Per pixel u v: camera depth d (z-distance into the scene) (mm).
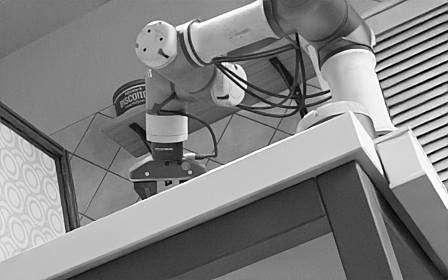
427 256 870
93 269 739
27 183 2211
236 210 708
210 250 703
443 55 2280
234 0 3107
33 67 3383
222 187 709
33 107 3305
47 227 2215
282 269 829
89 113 3182
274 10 1211
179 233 720
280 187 697
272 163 700
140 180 1469
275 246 702
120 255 734
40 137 2306
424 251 863
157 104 1425
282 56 2727
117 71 3202
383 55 2344
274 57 2718
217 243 703
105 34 3294
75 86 3258
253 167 705
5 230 2028
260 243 692
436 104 2227
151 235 719
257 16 1228
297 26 1210
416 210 752
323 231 699
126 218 734
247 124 2891
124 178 3011
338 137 686
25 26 3355
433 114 2223
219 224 709
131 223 730
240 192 701
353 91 1214
